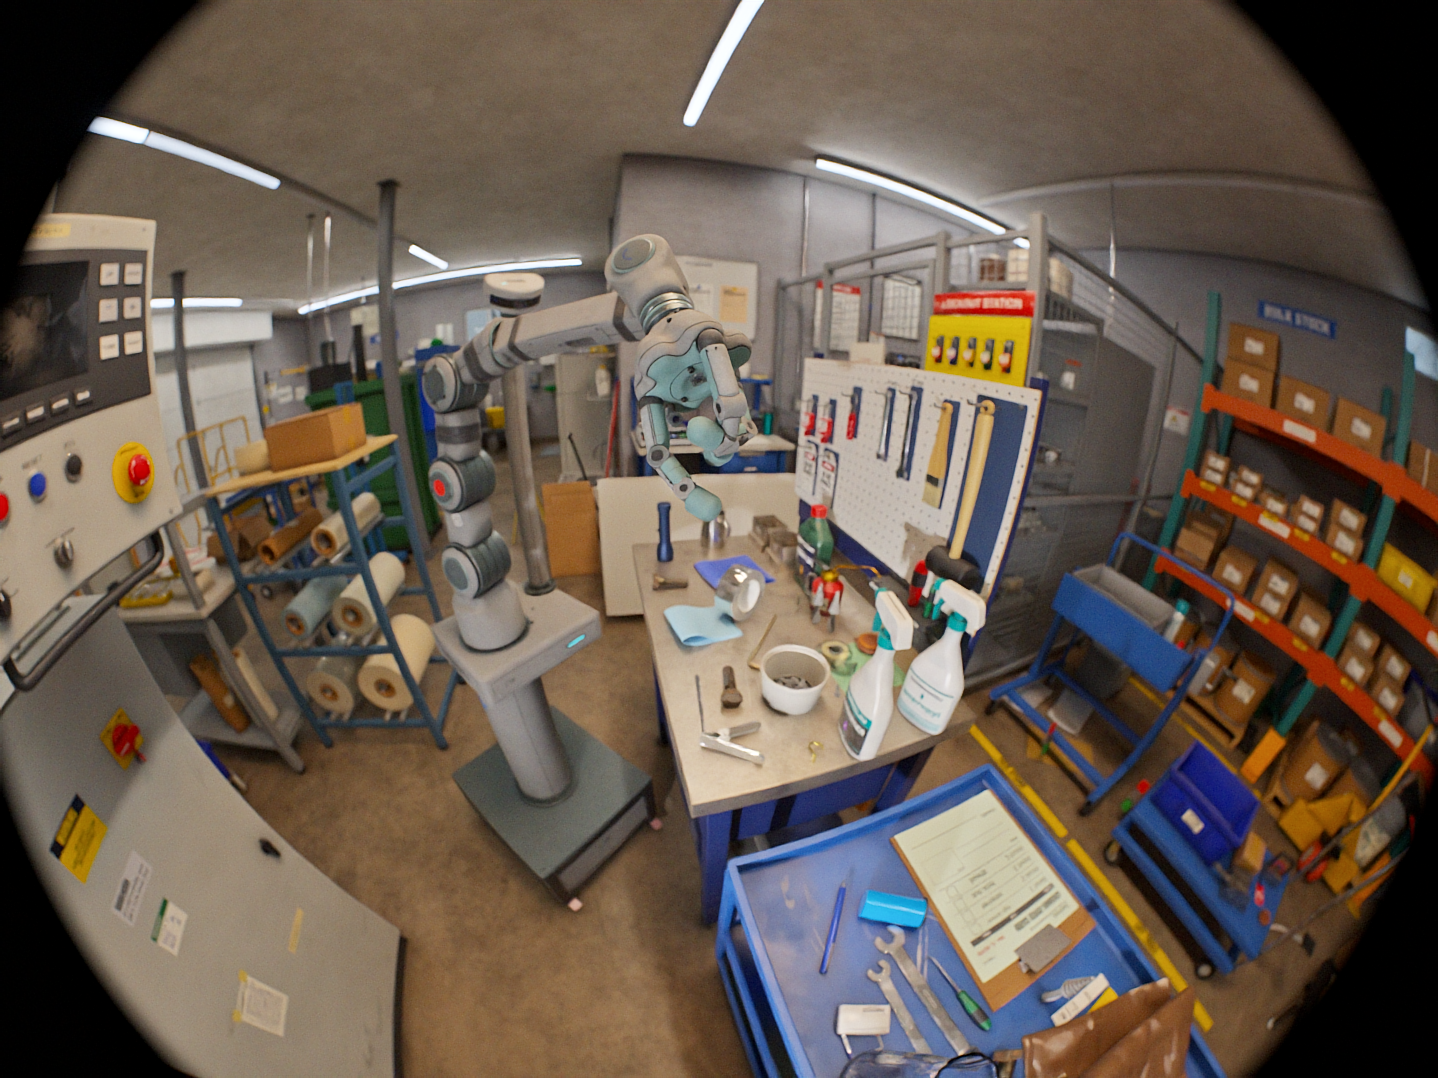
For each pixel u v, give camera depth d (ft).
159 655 2.493
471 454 2.240
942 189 7.413
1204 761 2.619
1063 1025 0.615
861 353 6.641
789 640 2.959
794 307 8.901
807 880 1.570
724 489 7.636
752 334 9.790
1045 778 4.433
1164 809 2.564
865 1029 0.871
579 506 9.278
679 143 6.725
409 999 1.860
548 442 23.623
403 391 9.197
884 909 1.309
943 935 1.221
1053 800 4.077
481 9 1.875
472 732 5.243
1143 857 2.490
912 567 2.636
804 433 3.802
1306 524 2.430
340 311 16.460
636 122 5.709
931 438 2.327
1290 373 3.053
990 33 1.986
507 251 14.180
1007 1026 0.736
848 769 2.004
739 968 1.746
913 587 2.442
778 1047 1.310
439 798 4.160
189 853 0.690
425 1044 1.492
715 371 1.093
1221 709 4.030
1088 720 5.237
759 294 9.428
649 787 3.931
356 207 6.316
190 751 1.000
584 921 3.135
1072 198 5.450
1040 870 1.378
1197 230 3.663
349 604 3.891
